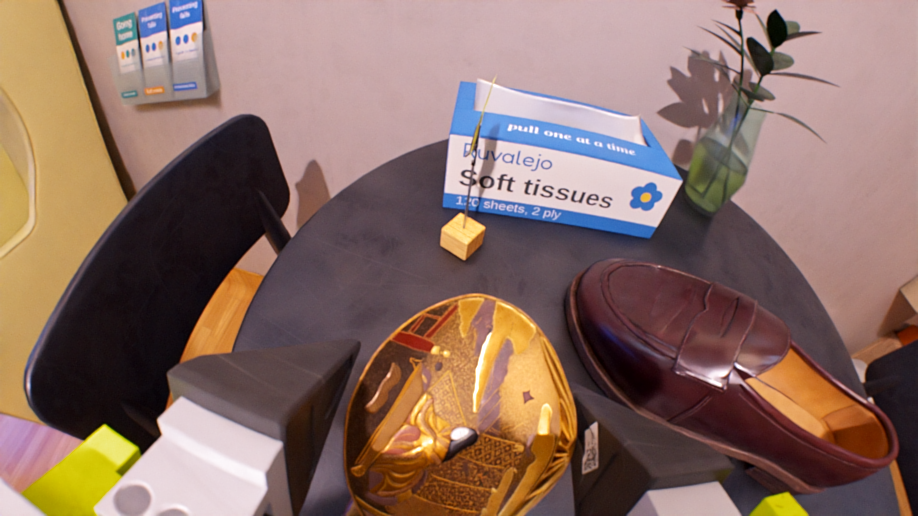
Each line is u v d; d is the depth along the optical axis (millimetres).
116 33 417
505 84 467
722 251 328
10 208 583
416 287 267
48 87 390
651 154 288
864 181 338
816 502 136
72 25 398
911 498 187
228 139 360
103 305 217
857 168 331
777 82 314
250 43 461
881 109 250
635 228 318
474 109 322
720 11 283
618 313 211
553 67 430
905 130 247
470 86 340
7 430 522
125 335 243
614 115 283
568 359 236
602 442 73
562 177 287
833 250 467
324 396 72
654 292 215
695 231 345
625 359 198
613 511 57
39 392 130
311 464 70
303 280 262
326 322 240
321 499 161
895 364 286
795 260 527
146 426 242
